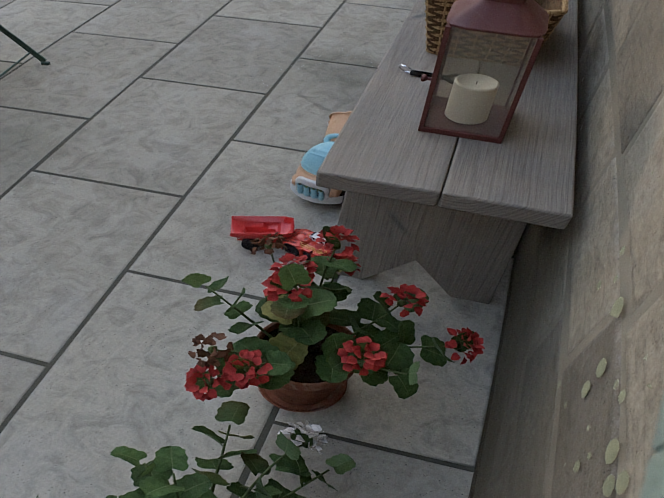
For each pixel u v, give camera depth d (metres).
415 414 1.125
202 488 0.770
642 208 0.686
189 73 2.077
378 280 1.370
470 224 1.138
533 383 0.899
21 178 1.660
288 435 1.099
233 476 1.044
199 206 1.561
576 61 1.239
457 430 1.100
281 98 1.946
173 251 1.444
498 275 1.230
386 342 1.022
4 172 1.679
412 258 1.265
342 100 1.936
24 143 1.781
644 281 0.612
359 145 1.012
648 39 0.858
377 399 1.150
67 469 1.054
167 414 1.132
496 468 0.927
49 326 1.285
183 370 1.203
